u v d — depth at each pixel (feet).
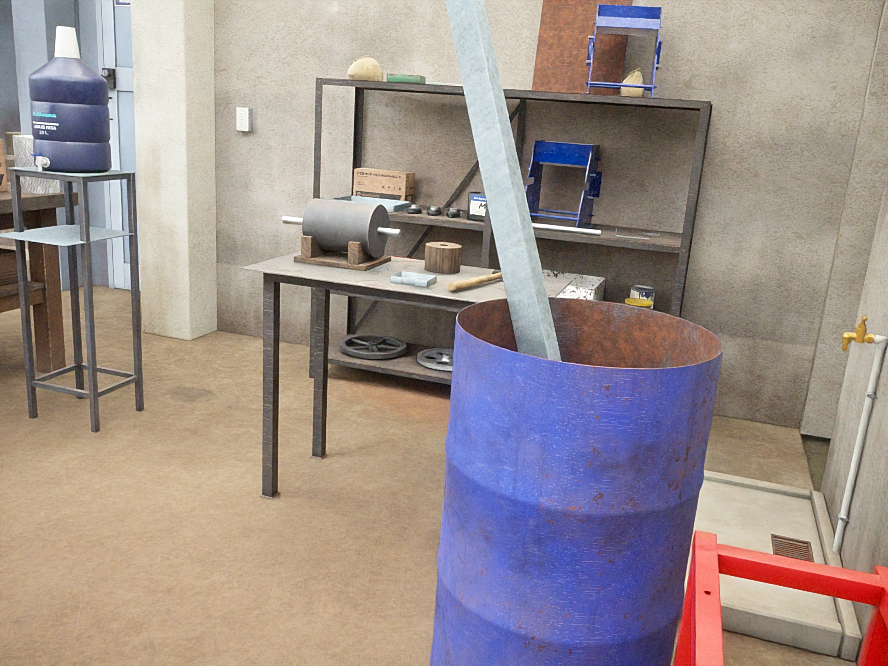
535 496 5.126
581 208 11.452
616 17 10.875
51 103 9.416
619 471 5.008
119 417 10.872
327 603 7.150
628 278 12.490
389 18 12.731
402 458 10.219
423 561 7.922
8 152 21.834
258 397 11.955
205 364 13.251
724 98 11.455
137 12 13.220
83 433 10.292
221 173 14.363
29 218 11.541
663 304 12.412
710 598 4.030
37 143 9.603
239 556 7.784
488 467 5.298
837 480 8.827
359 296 12.346
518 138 12.450
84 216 9.587
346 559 7.862
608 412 4.893
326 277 8.007
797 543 8.460
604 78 11.644
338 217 8.515
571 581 5.214
